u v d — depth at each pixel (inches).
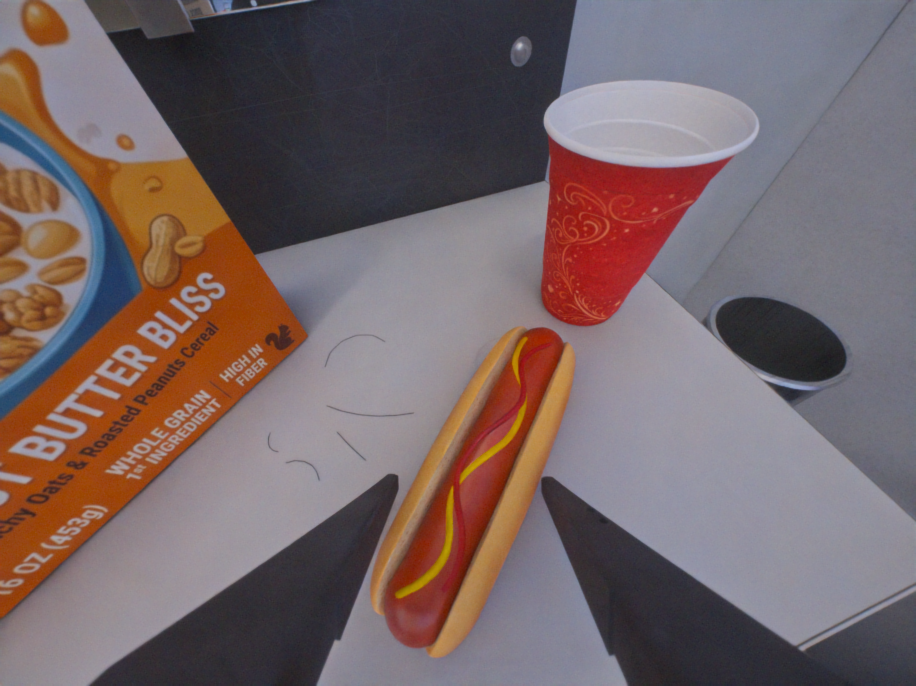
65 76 3.74
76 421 5.16
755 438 6.30
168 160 4.79
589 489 5.99
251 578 3.10
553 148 5.47
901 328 15.68
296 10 7.21
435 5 7.87
